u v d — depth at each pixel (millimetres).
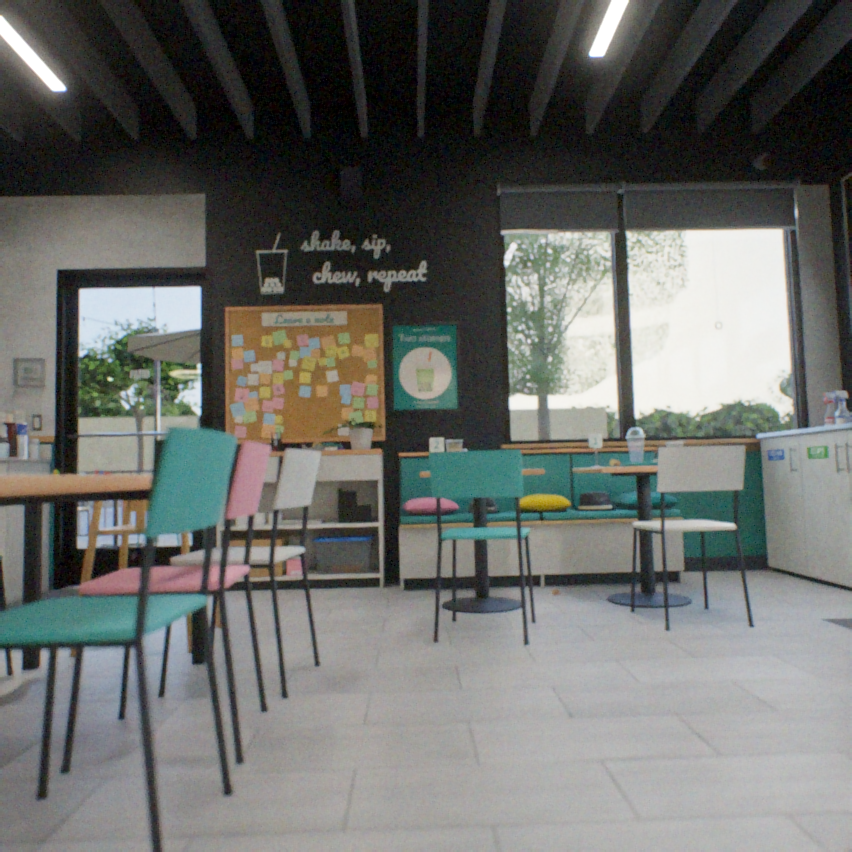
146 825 1470
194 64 4590
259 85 4853
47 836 1436
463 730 1970
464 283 5026
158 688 2446
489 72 4295
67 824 1483
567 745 1843
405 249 5034
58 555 4822
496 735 1926
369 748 1857
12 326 4930
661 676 2439
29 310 4940
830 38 4179
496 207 5071
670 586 4316
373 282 5011
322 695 2320
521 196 5060
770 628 3123
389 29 4281
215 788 1638
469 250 5044
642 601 3734
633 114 5145
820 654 2671
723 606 3649
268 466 4556
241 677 2557
